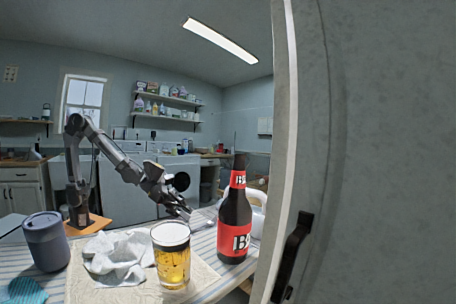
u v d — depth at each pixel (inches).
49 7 27.79
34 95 47.16
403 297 2.07
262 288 6.78
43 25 34.45
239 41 65.74
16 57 36.47
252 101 113.22
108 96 75.33
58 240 7.91
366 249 3.40
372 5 2.98
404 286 2.18
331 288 3.95
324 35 4.31
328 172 4.49
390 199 3.11
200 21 51.94
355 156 4.01
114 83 77.18
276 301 4.11
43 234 6.83
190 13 47.46
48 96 52.55
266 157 85.67
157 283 9.49
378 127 3.48
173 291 8.99
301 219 4.87
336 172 4.33
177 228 10.93
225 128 134.99
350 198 4.05
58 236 8.01
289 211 5.41
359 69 3.76
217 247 13.37
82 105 69.01
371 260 3.20
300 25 4.89
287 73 6.27
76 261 9.03
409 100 2.73
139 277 9.28
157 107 93.17
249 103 115.36
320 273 4.39
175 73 104.72
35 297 4.18
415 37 2.26
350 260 3.71
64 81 57.37
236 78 113.44
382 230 3.15
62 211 47.59
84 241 11.92
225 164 36.18
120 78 79.21
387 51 3.00
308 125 4.98
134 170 19.56
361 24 3.43
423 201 2.37
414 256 2.24
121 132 83.02
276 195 6.67
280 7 6.20
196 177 89.78
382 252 3.01
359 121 3.91
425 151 2.43
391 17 2.64
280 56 6.47
